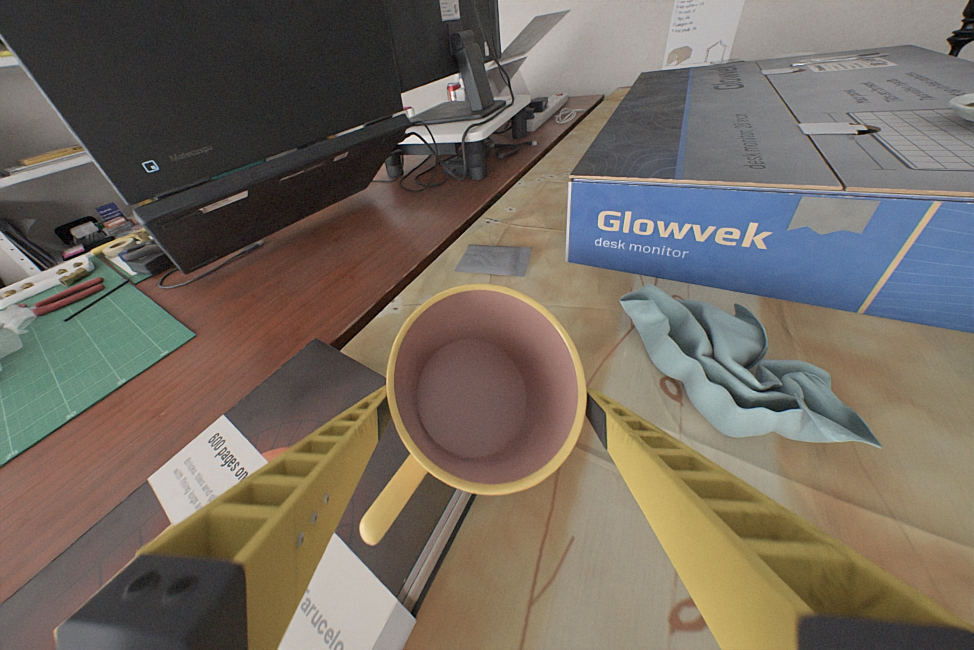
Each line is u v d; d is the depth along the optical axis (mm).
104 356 467
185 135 381
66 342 512
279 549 70
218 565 60
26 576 259
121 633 50
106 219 1782
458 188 767
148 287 623
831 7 1049
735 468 247
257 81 415
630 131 513
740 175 340
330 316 460
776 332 334
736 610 61
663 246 400
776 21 1126
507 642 196
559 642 192
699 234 372
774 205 323
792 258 339
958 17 939
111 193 1899
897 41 1015
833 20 1060
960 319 298
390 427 267
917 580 189
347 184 690
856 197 291
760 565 57
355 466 112
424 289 485
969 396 259
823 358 304
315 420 284
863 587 57
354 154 559
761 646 56
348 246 622
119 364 447
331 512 94
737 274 374
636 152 438
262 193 479
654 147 442
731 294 384
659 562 213
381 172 969
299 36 432
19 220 1530
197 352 445
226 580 58
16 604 211
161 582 57
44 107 1646
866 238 302
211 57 375
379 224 679
